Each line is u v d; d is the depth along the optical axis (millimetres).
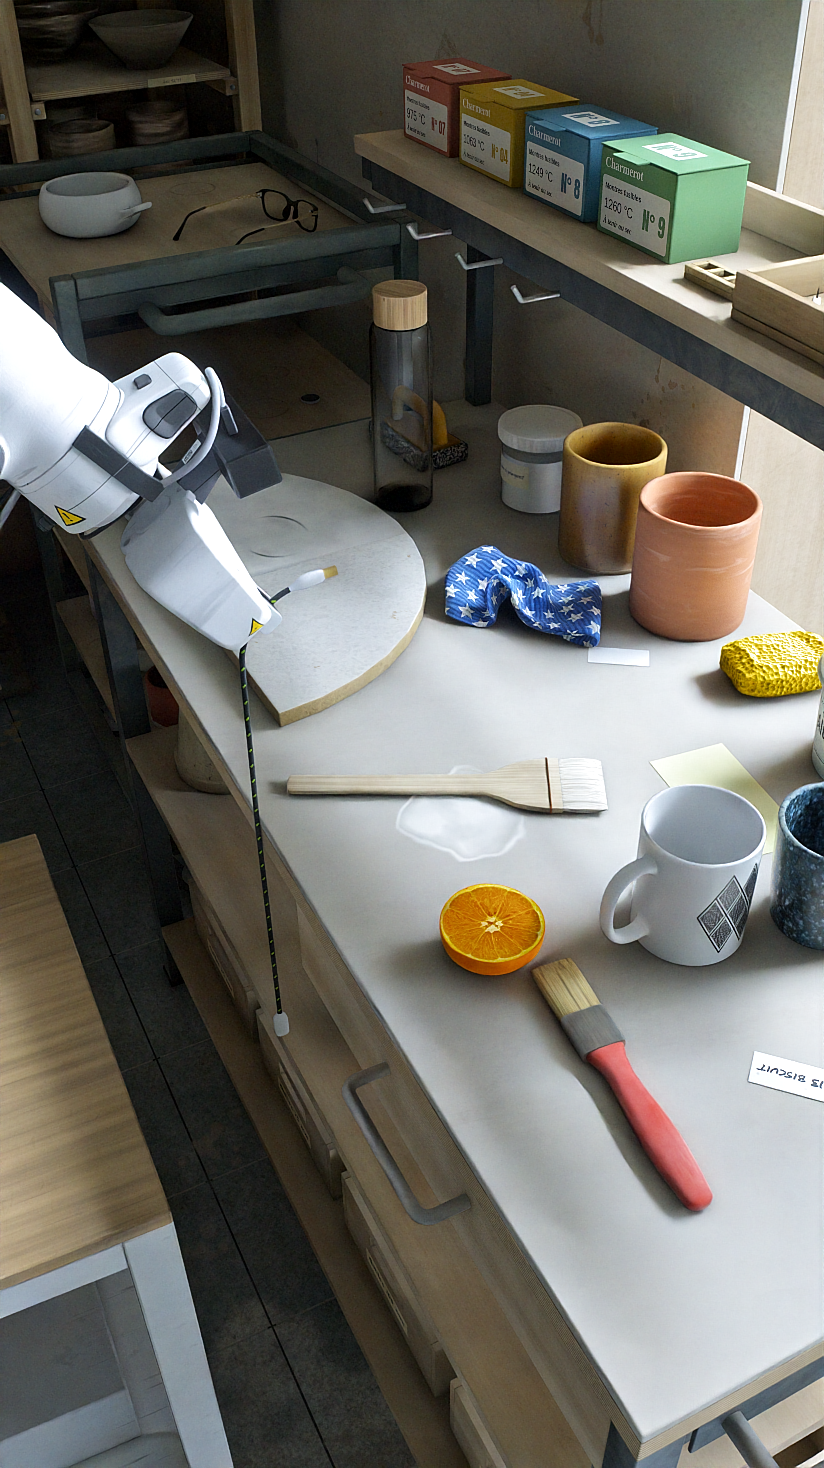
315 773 1052
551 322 1513
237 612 784
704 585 1154
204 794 1540
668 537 1138
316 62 1884
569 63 1331
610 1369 667
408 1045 835
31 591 2800
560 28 1327
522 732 1091
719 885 834
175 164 2085
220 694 1140
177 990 1912
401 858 973
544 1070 818
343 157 1896
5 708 2467
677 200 1001
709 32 1132
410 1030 845
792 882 860
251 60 1945
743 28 1093
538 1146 774
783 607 1436
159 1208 950
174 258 1464
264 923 1374
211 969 1772
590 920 920
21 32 2005
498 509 1398
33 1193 961
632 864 847
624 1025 845
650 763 1055
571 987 857
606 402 1457
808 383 863
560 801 1008
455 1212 833
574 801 1008
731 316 935
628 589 1266
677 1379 662
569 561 1300
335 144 1907
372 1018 876
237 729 1100
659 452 1259
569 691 1136
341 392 1796
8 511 837
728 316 941
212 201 1781
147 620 1235
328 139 1925
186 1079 1785
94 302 1465
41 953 1151
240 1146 1699
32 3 2084
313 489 1406
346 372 1852
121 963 1955
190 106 2446
